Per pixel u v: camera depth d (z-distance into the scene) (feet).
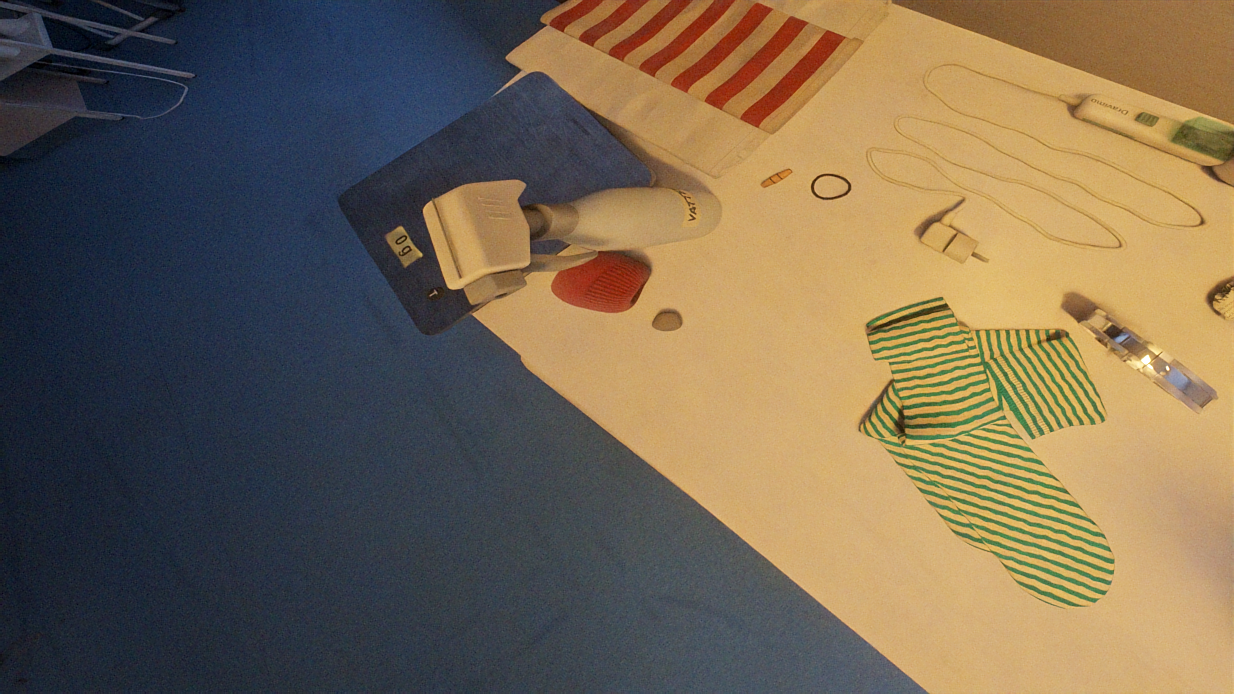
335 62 5.555
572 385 1.149
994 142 1.239
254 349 4.268
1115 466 0.943
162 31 6.233
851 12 1.344
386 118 5.111
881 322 1.100
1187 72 1.789
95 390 4.330
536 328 1.216
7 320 4.772
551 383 1.286
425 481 3.637
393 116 5.109
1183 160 1.154
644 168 1.239
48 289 4.851
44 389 4.408
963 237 1.062
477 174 1.305
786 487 1.006
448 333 4.072
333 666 3.258
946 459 0.975
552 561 3.318
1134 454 0.946
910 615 0.899
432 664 3.185
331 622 3.361
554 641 3.141
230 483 3.836
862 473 0.997
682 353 1.142
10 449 4.220
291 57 5.693
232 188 5.031
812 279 1.167
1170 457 0.936
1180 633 0.839
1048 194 1.156
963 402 0.972
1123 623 0.854
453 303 1.167
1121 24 1.794
